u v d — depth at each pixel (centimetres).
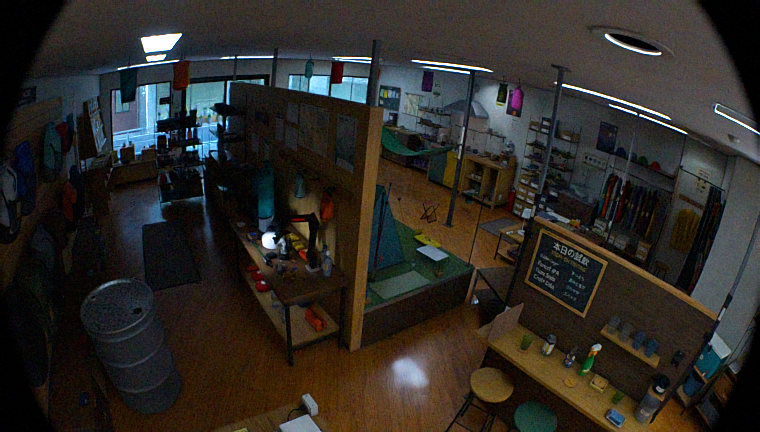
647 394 134.2
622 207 470.8
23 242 149.5
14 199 111.9
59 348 167.5
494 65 279.1
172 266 380.5
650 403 133.2
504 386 200.8
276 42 257.6
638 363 145.3
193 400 221.6
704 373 192.6
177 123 509.1
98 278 277.8
